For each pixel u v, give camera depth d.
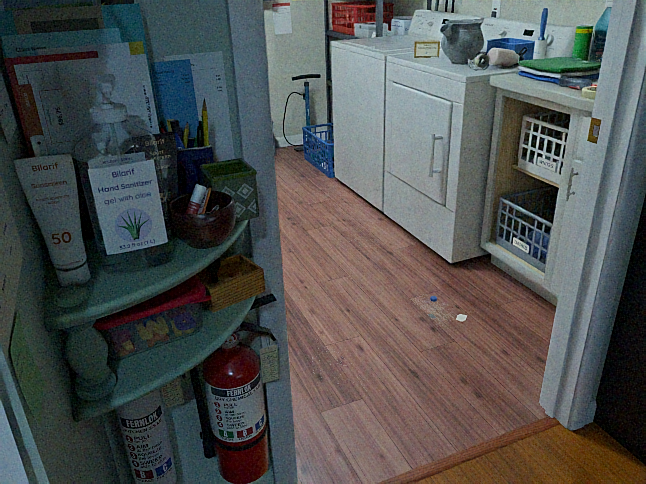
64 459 0.584
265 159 0.998
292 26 4.277
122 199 0.685
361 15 4.381
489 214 2.608
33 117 0.764
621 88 1.365
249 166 0.864
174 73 0.891
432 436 1.789
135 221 0.703
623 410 1.698
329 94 4.598
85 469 0.718
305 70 4.458
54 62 0.756
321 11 4.319
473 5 3.312
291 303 2.509
